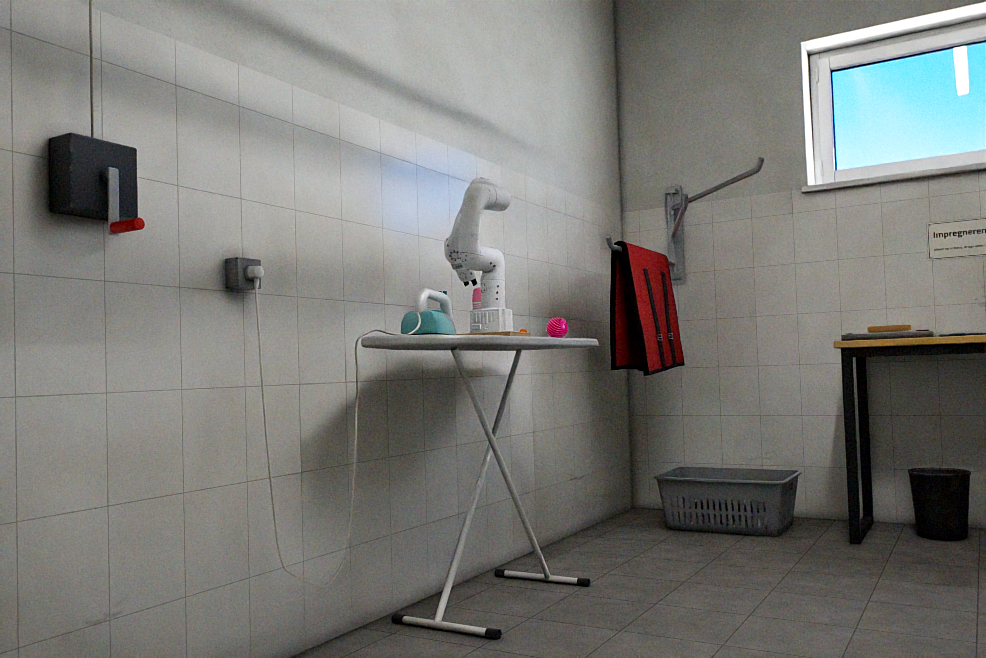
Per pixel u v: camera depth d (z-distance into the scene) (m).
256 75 2.280
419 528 2.831
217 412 2.111
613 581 2.983
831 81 4.230
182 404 2.021
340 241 2.548
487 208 2.678
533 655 2.241
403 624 2.554
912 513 3.828
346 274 2.565
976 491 3.699
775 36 4.171
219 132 2.159
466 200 2.632
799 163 4.104
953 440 3.748
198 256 2.083
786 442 4.117
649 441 4.478
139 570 1.899
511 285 3.463
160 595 1.943
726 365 4.273
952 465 3.749
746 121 4.239
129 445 1.891
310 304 2.422
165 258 1.998
